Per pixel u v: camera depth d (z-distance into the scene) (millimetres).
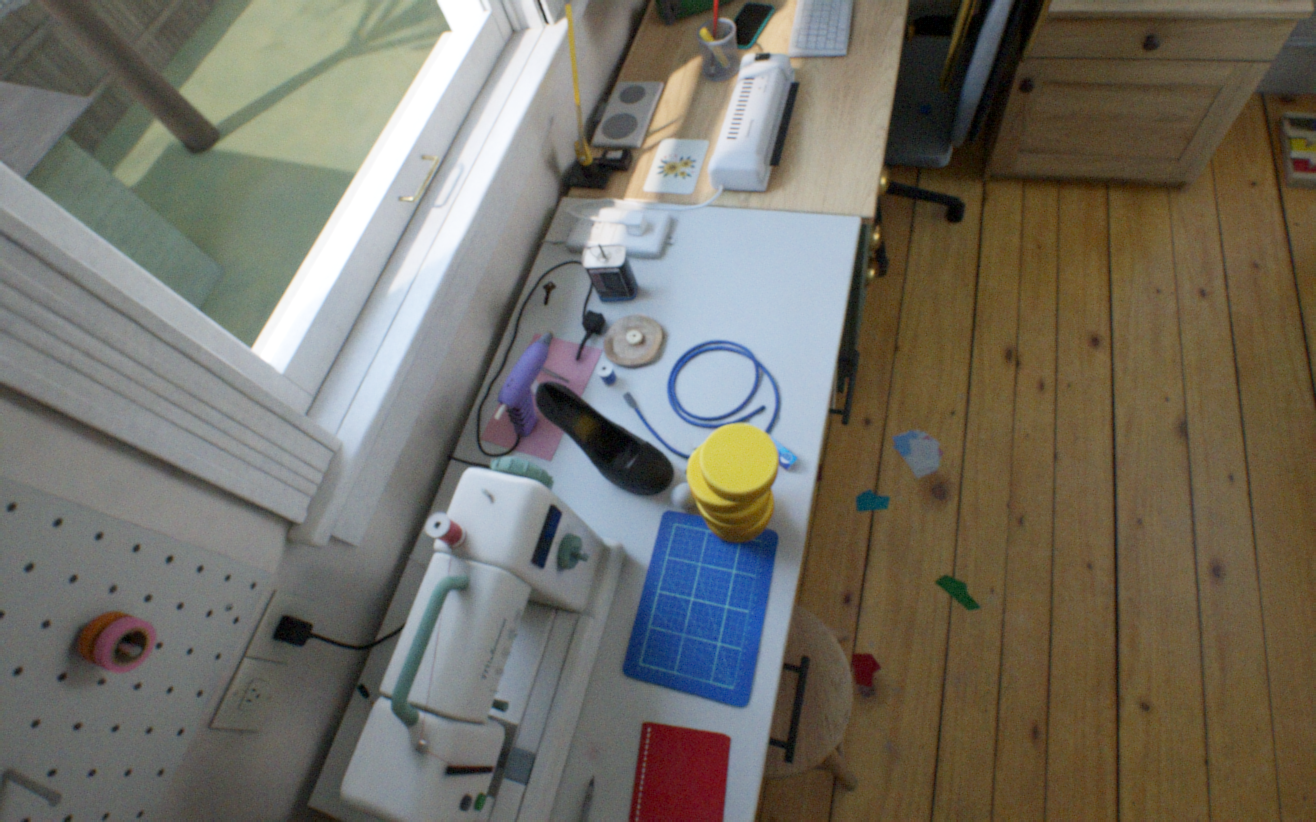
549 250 1339
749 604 943
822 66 1457
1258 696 1383
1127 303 1853
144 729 698
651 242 1263
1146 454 1656
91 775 650
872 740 1488
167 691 718
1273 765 1325
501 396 1065
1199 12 1520
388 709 693
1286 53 1978
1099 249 1949
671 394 1130
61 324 578
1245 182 1957
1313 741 1329
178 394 689
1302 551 1490
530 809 808
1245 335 1745
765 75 1381
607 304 1246
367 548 1028
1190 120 1770
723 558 980
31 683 589
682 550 998
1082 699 1445
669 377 1139
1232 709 1382
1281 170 1952
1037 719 1444
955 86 1739
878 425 1831
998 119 1960
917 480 1740
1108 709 1427
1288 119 1995
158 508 705
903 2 1505
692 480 891
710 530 1004
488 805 819
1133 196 2010
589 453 1007
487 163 1135
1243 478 1586
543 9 1259
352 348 998
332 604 973
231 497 788
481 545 759
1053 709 1447
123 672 621
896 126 1705
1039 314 1890
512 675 887
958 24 1437
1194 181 1917
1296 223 1864
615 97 1523
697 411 1105
